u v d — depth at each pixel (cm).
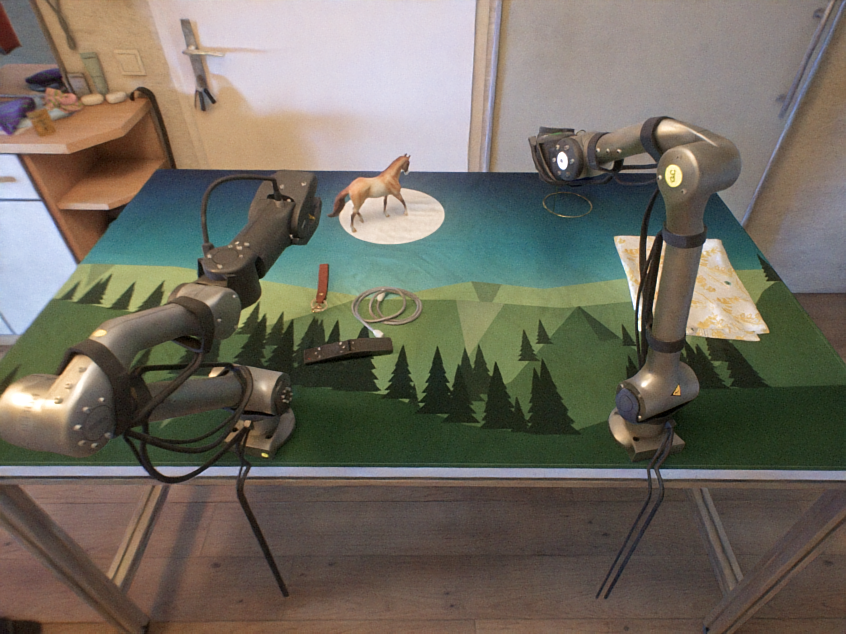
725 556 140.3
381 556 160.7
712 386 99.3
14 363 102.0
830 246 235.4
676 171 64.3
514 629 146.5
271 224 79.7
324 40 175.9
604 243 132.7
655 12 169.0
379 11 170.3
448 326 110.4
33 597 151.7
